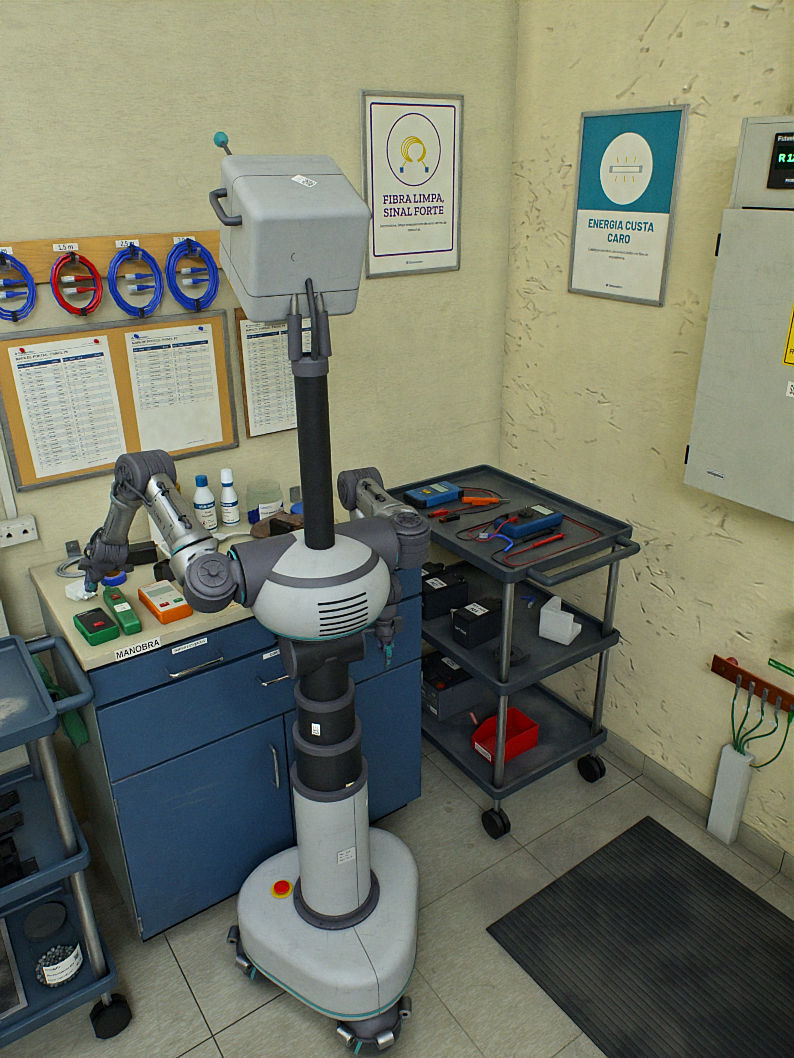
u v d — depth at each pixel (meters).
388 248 2.117
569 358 2.262
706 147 1.770
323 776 1.505
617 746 2.480
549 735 2.343
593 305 2.144
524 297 2.351
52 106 1.580
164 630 1.599
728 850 2.146
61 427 1.786
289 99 1.843
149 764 1.675
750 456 1.678
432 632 2.234
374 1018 1.600
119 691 1.575
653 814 2.267
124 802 1.671
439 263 2.227
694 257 1.860
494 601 2.202
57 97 1.580
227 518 2.048
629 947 1.877
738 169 1.568
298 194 1.105
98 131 1.641
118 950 1.890
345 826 1.554
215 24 1.700
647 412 2.081
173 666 1.628
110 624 1.569
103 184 1.680
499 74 2.140
